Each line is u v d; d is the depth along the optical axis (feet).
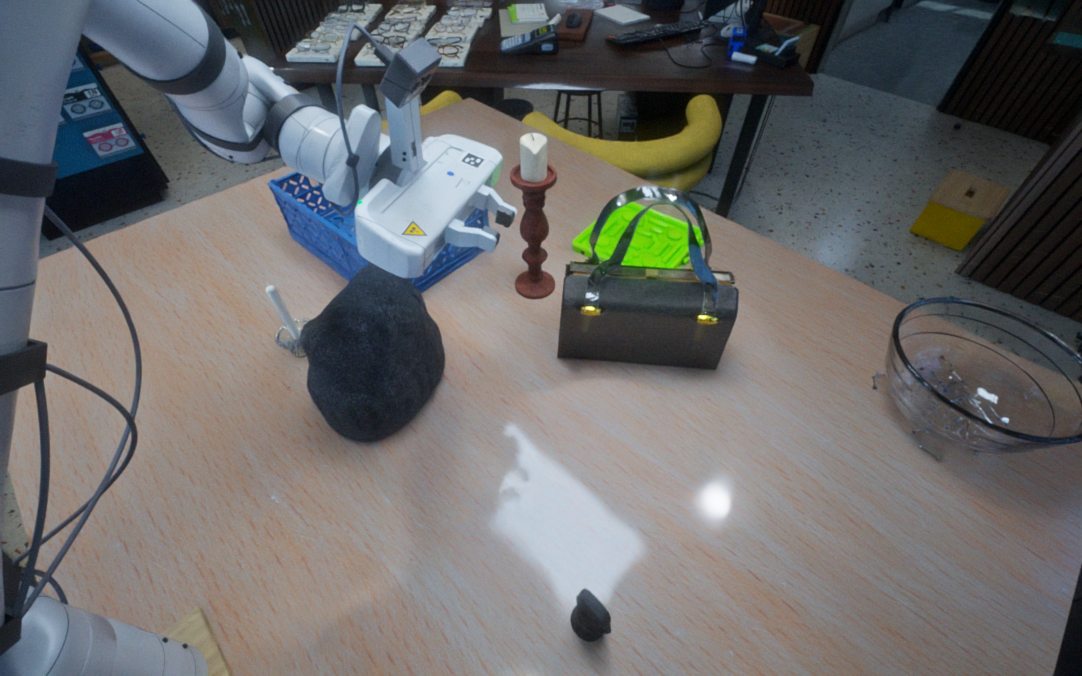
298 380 2.470
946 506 2.027
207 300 2.862
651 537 1.945
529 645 1.699
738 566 1.871
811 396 2.398
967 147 9.416
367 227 1.388
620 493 2.068
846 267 7.038
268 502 2.044
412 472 2.133
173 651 1.493
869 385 2.442
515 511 2.016
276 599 1.798
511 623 1.744
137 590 1.819
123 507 2.031
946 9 15.425
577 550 1.912
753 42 6.136
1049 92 9.102
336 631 1.728
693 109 5.045
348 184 1.439
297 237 3.162
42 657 1.093
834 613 1.764
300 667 1.657
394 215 1.471
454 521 1.989
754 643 1.702
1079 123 5.307
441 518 1.998
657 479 2.109
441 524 1.981
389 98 1.341
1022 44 9.042
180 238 3.263
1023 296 6.515
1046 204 5.852
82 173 7.211
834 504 2.034
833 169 8.874
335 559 1.891
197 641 1.677
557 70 5.638
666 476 2.119
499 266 3.063
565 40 6.318
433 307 2.819
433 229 1.465
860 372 2.497
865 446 2.214
